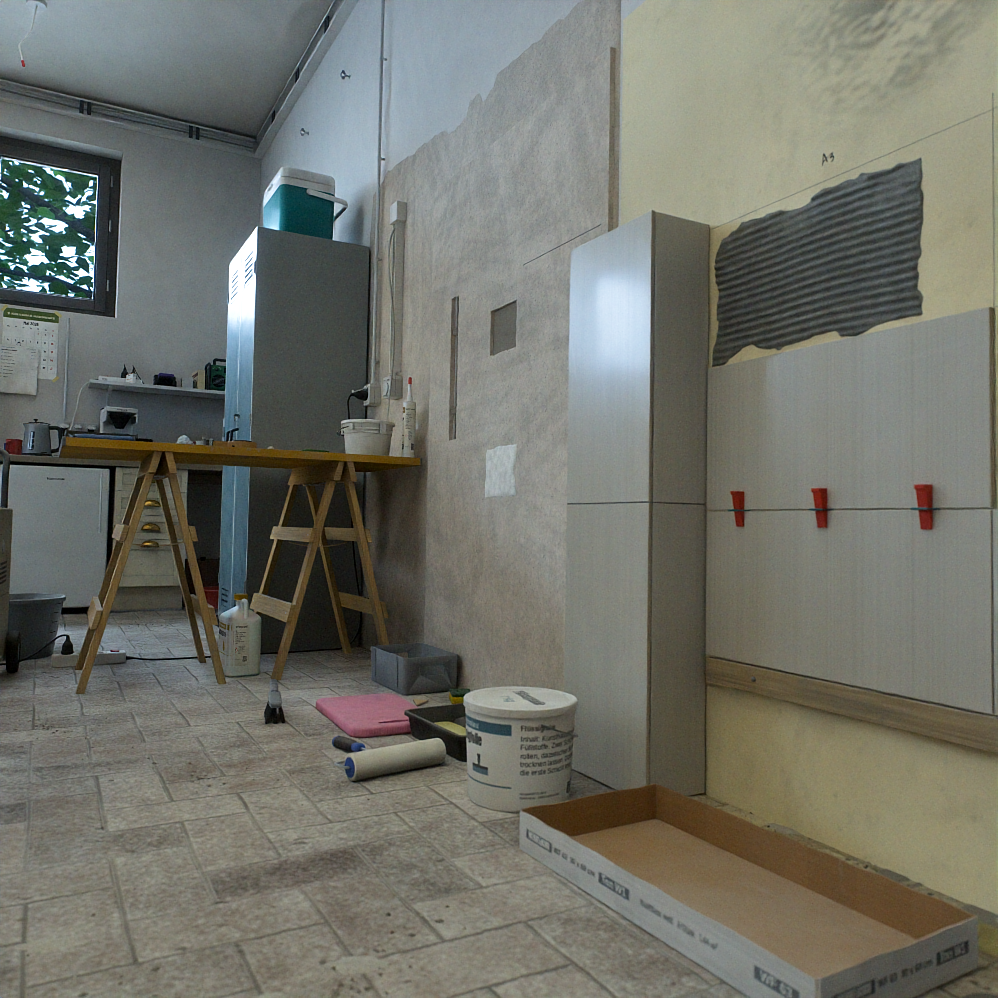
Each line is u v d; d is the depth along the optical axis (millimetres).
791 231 1589
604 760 1782
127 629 4132
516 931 1136
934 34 1346
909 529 1340
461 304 2887
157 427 5507
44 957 1047
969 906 1234
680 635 1714
